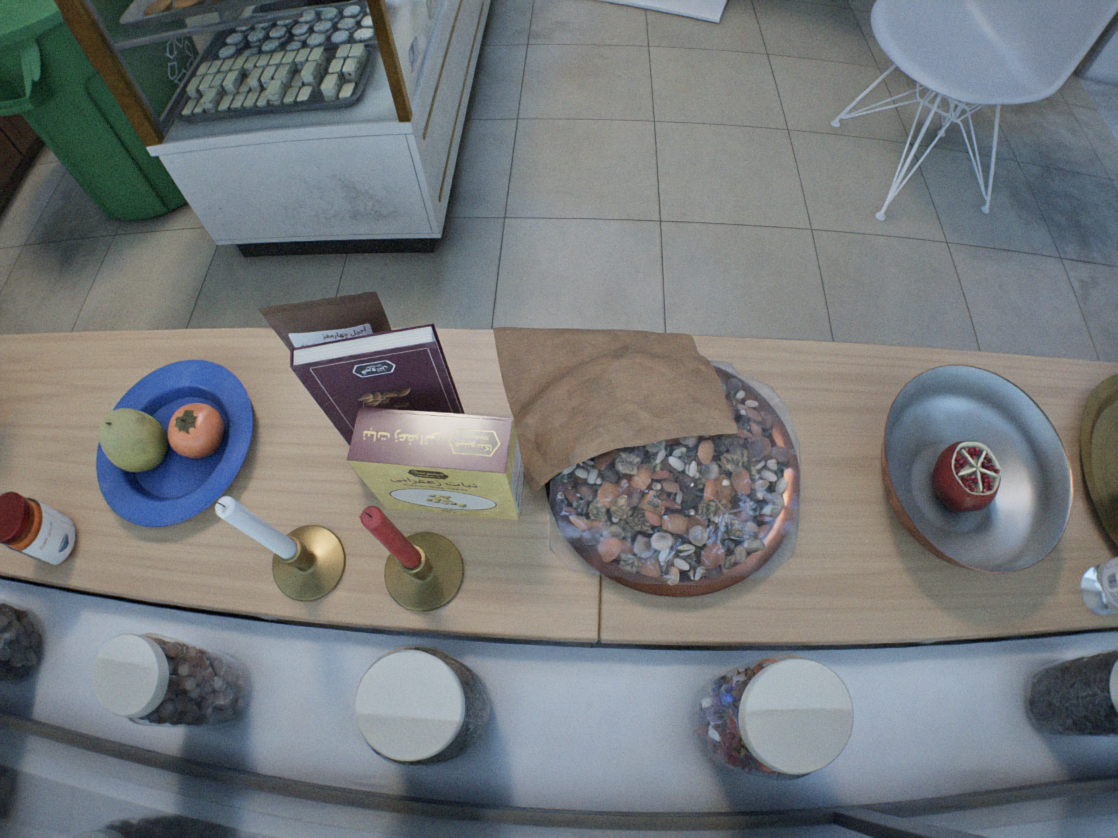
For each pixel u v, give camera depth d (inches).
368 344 24.66
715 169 67.71
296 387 33.44
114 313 63.31
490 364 33.50
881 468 30.16
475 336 34.27
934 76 49.55
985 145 69.67
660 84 74.44
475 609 28.23
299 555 26.97
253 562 29.46
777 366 32.79
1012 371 32.15
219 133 50.84
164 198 66.80
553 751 26.93
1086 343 56.93
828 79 74.82
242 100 49.14
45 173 75.51
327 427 32.35
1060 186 66.77
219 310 62.45
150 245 67.23
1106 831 15.06
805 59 76.73
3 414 33.76
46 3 43.26
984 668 27.11
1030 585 27.13
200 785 21.99
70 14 36.77
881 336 57.96
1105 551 27.46
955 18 54.91
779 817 23.99
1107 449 29.74
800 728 19.06
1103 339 57.08
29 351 35.69
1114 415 30.58
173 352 34.86
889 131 70.42
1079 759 24.67
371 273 63.32
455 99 62.53
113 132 56.31
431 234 59.77
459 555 29.06
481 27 73.63
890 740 26.15
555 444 28.85
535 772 26.57
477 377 33.21
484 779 26.51
